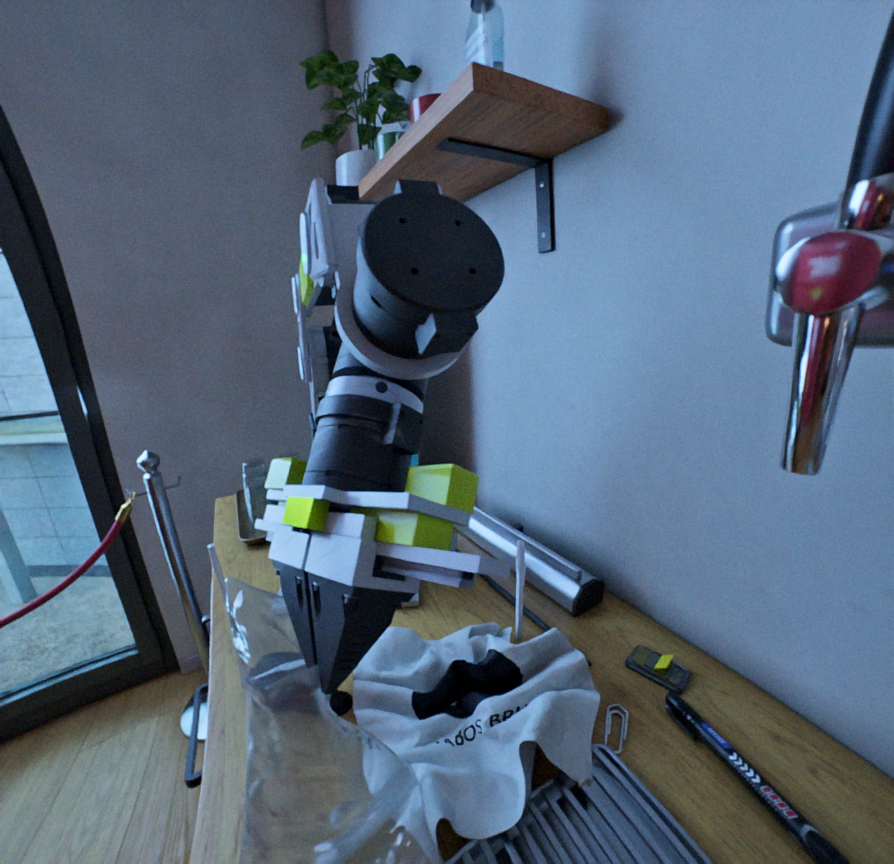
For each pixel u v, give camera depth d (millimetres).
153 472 1090
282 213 1344
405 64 842
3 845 1029
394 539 170
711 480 419
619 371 509
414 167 548
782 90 306
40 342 1089
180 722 1268
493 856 264
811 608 346
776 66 308
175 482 1341
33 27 984
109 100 1057
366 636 184
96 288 1121
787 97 304
